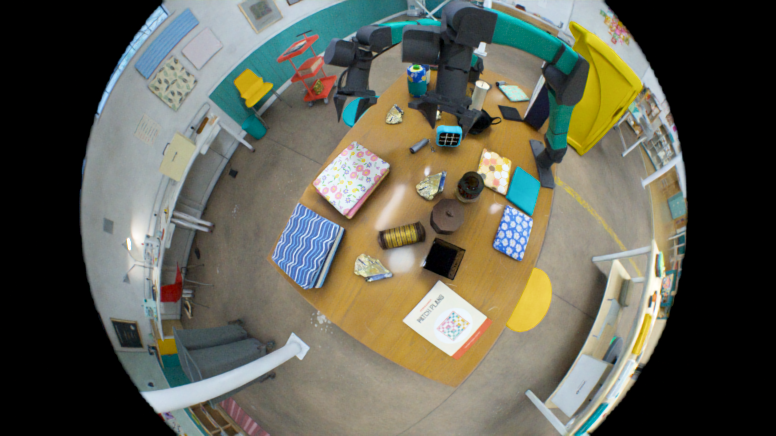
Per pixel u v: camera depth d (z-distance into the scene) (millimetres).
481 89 376
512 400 612
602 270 729
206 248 1612
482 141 518
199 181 1629
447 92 243
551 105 233
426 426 693
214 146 1651
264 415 803
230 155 1970
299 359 1068
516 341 839
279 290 1276
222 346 695
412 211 495
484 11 97
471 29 129
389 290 446
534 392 565
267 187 1606
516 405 566
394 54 1962
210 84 1090
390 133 584
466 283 415
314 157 1582
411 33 168
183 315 1429
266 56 1525
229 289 1371
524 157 475
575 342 616
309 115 1802
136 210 623
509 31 113
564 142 292
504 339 873
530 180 439
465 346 356
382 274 449
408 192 513
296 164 1605
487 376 793
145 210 790
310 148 1628
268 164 1703
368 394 903
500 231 422
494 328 359
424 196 490
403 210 501
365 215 516
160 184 984
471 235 447
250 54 1296
